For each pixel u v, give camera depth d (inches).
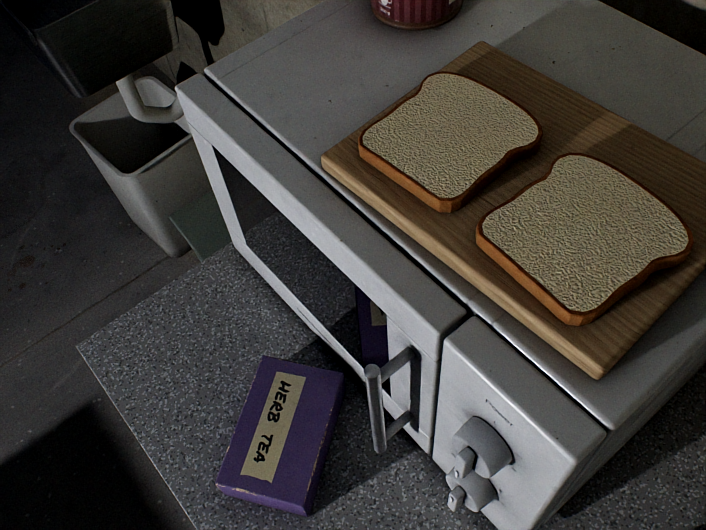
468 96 20.26
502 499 21.04
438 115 19.91
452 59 23.00
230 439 27.03
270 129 21.89
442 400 19.99
